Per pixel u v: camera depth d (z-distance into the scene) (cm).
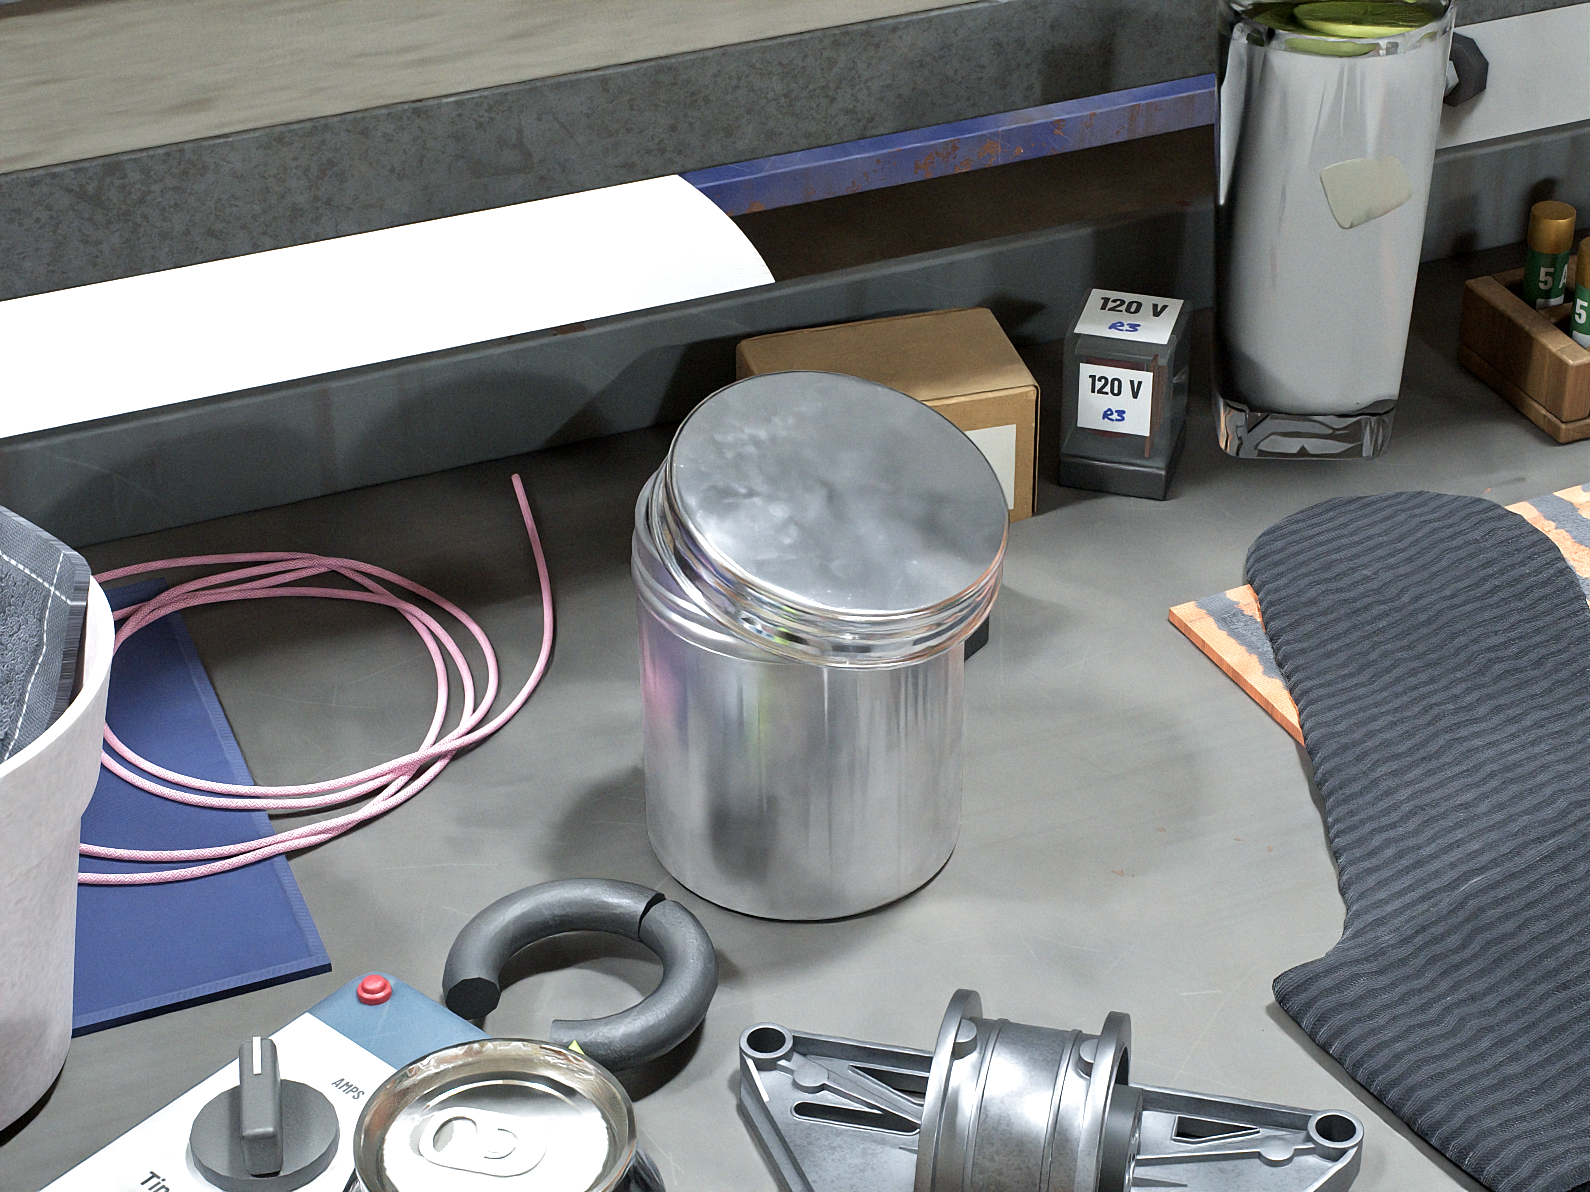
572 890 81.7
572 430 102.9
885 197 304.6
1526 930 81.3
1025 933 83.2
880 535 79.1
